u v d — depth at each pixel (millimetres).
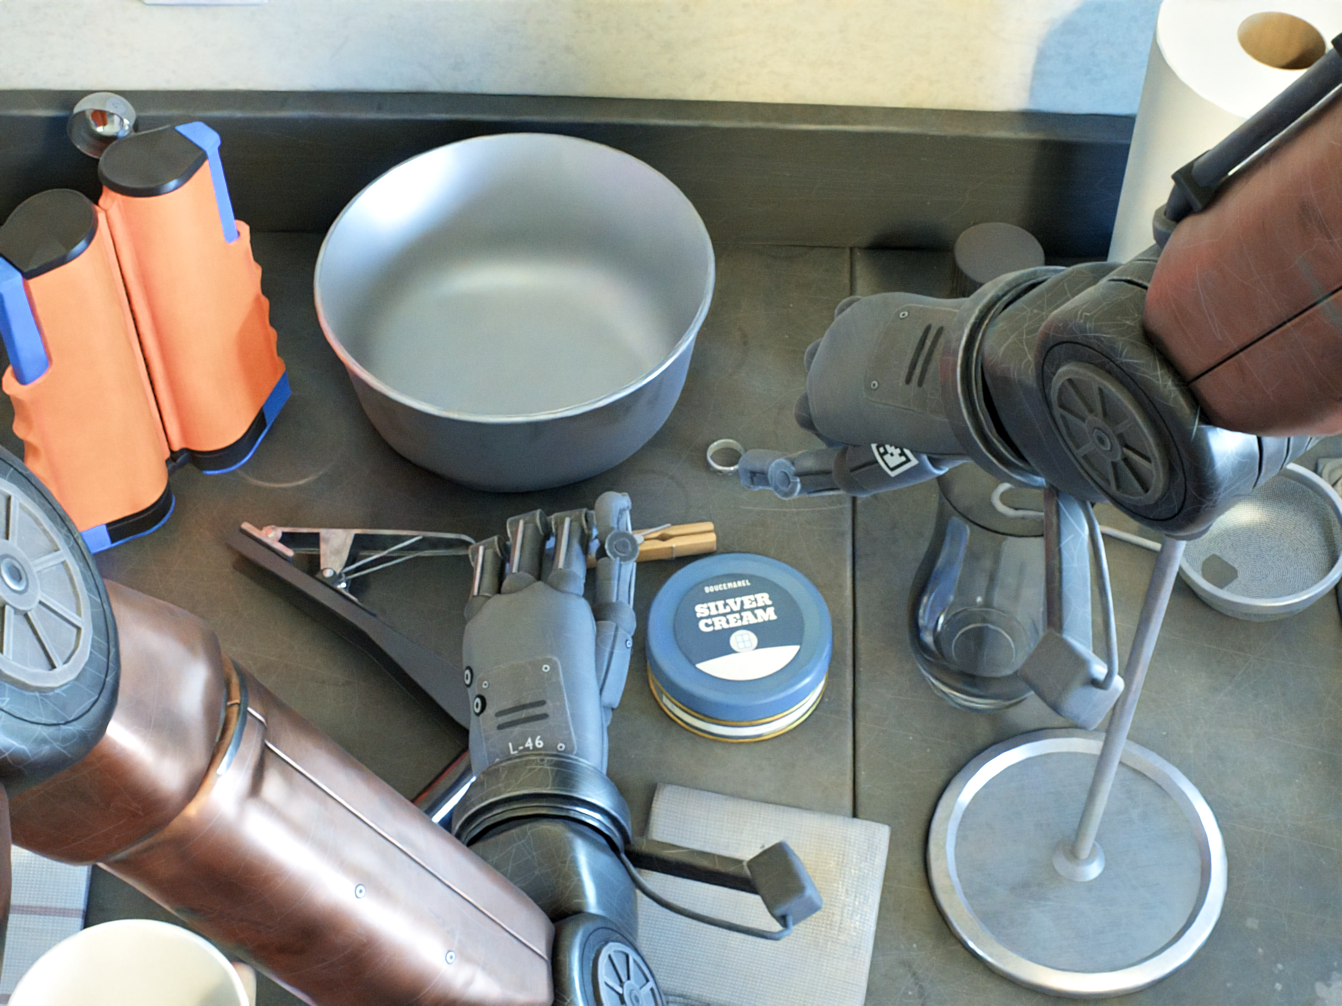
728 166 1164
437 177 1131
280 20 1123
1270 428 508
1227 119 934
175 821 591
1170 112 961
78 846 580
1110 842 976
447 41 1131
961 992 938
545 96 1154
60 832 575
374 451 1122
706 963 941
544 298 1177
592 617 841
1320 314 463
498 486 1071
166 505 1089
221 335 1045
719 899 961
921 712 1026
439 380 1146
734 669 999
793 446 1124
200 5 1111
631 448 1081
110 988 798
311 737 644
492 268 1177
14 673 500
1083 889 962
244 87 1161
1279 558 1076
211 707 595
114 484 1051
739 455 1120
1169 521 560
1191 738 1017
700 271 1089
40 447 1009
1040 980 932
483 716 824
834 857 966
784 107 1148
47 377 979
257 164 1176
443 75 1150
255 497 1103
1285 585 1065
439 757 1011
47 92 1159
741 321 1177
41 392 984
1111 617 605
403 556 1081
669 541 1073
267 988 938
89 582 550
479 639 837
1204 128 946
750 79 1144
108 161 964
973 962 947
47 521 540
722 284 1193
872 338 697
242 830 604
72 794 565
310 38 1132
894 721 1023
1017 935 948
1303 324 470
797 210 1188
